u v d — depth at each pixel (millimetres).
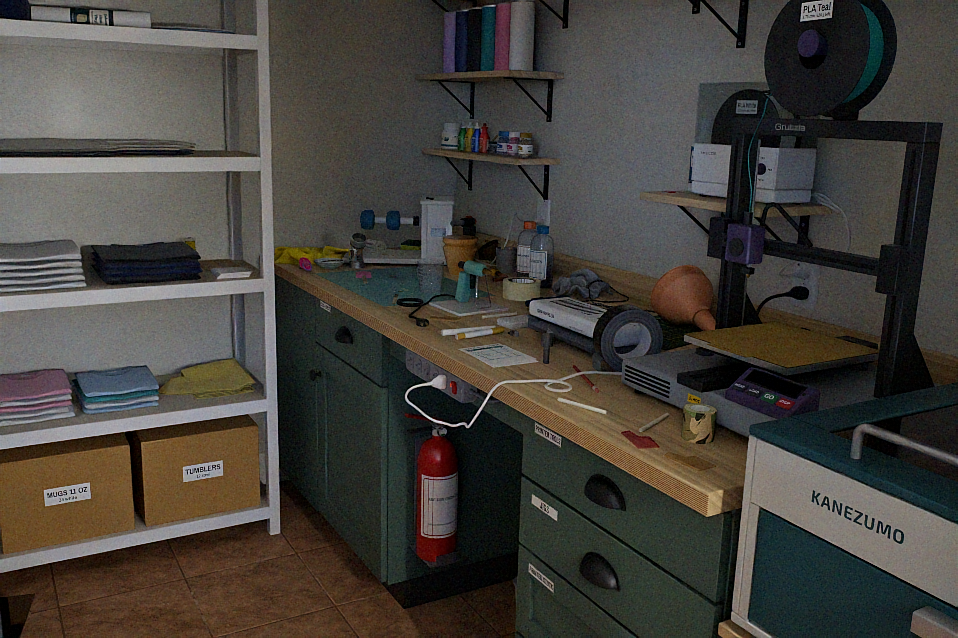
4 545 2470
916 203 1342
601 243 2625
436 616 2411
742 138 1630
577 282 2489
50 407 2520
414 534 2395
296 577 2591
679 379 1474
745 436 1380
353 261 2799
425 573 2446
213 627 2332
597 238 2639
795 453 1094
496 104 3073
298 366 2851
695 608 1295
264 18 2501
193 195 2902
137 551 2715
